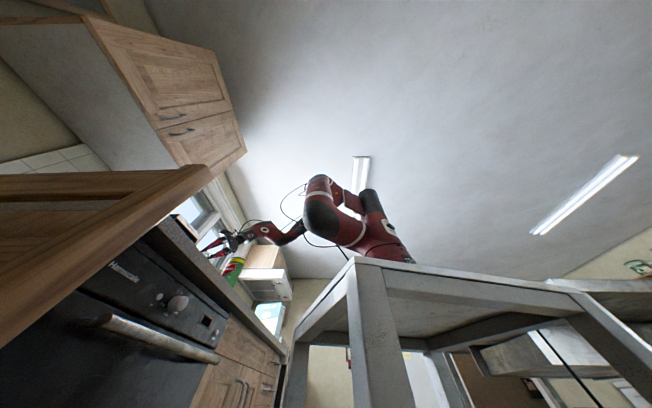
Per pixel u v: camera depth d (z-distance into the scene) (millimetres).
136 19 1028
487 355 934
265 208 2200
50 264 142
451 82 1311
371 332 198
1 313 120
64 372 279
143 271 391
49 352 264
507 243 2583
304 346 480
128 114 724
